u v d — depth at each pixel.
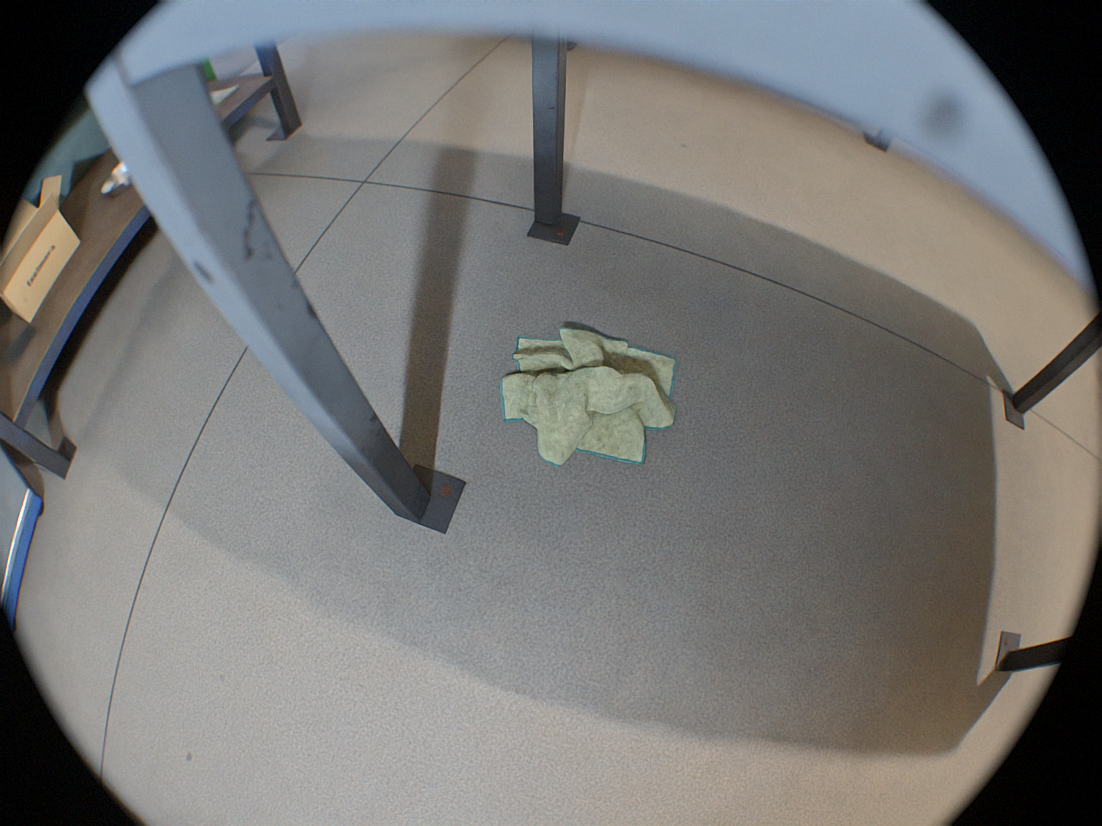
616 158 1.107
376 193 1.063
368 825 0.562
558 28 0.094
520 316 0.914
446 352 0.884
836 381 0.865
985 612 0.664
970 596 0.682
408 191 1.062
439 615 0.708
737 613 0.705
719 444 0.815
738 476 0.793
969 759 0.536
